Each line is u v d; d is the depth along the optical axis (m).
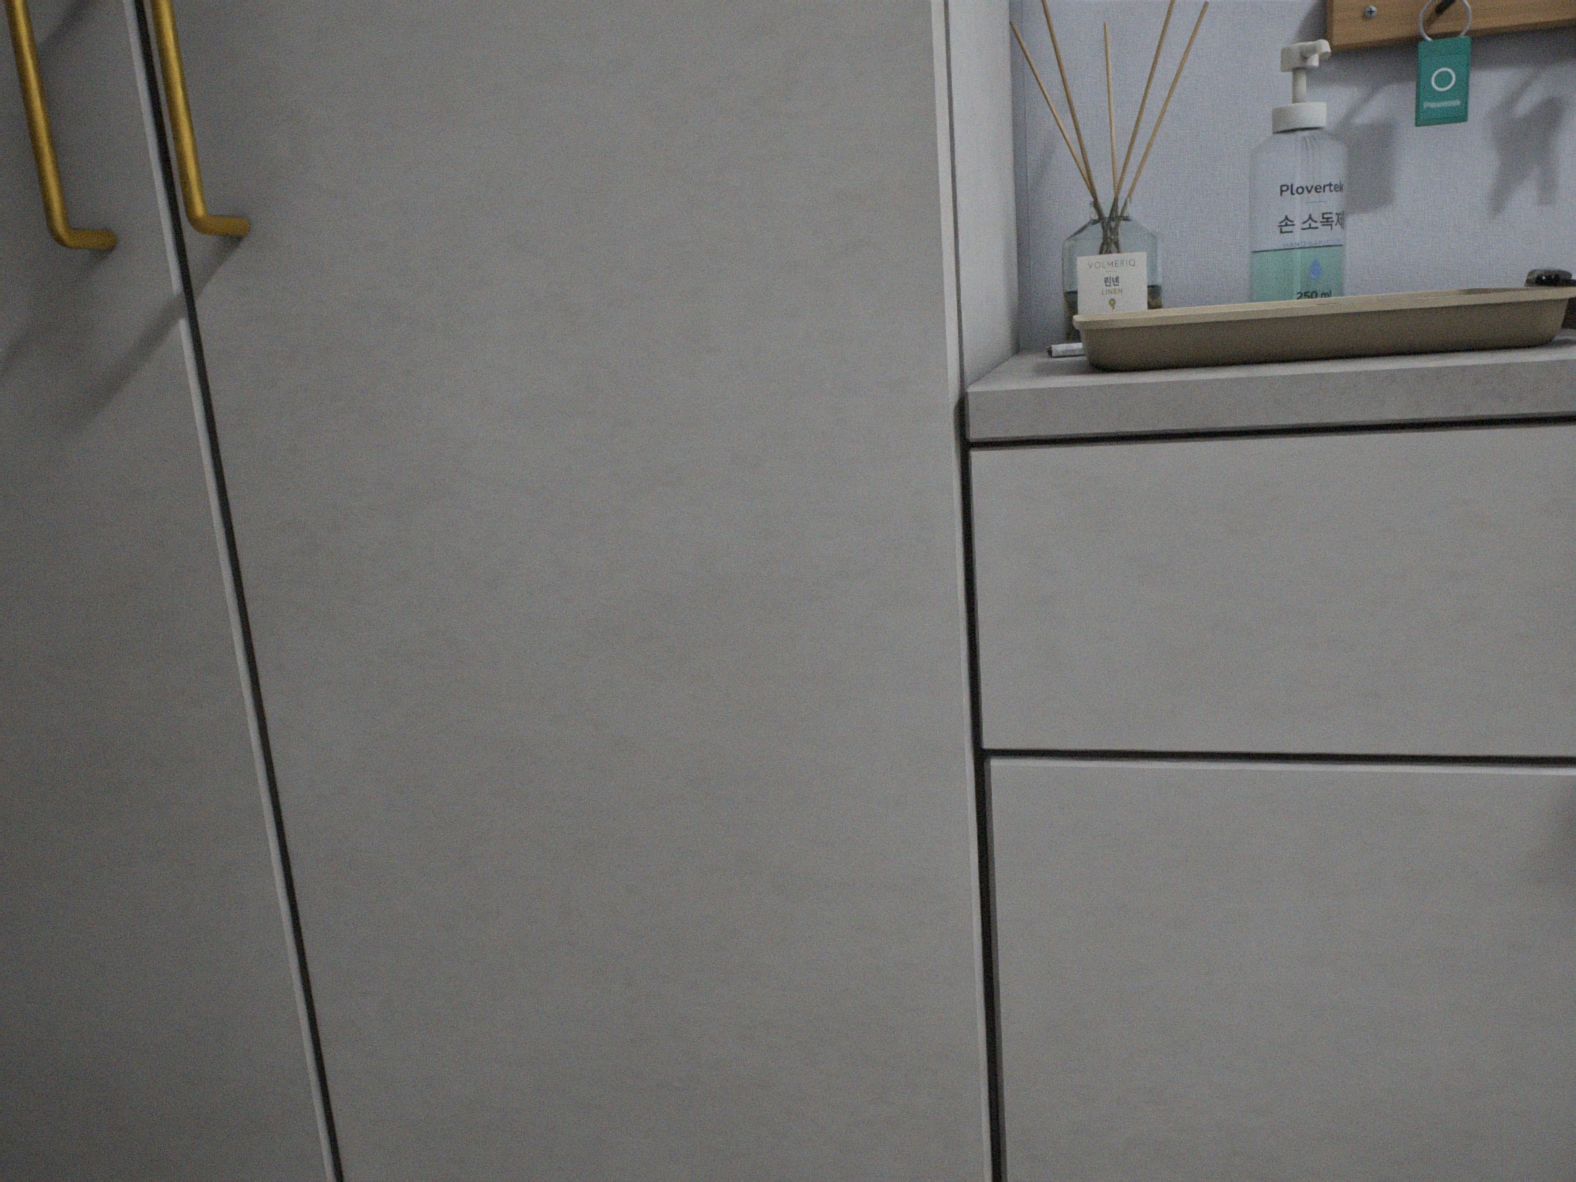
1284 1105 0.629
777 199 0.586
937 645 0.617
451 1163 0.760
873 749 0.637
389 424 0.658
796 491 0.616
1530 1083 0.598
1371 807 0.586
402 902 0.725
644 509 0.636
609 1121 0.726
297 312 0.656
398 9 0.607
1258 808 0.598
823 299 0.592
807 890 0.663
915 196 0.572
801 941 0.671
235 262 0.658
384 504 0.670
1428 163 0.837
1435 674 0.566
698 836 0.671
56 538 0.724
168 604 0.716
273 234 0.649
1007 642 0.608
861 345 0.592
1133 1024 0.638
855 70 0.565
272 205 0.646
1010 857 0.633
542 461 0.643
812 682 0.636
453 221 0.625
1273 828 0.599
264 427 0.676
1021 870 0.633
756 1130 0.704
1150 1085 0.643
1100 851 0.621
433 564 0.671
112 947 0.784
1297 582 0.571
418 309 0.640
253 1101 0.785
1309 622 0.574
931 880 0.646
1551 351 0.544
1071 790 0.618
